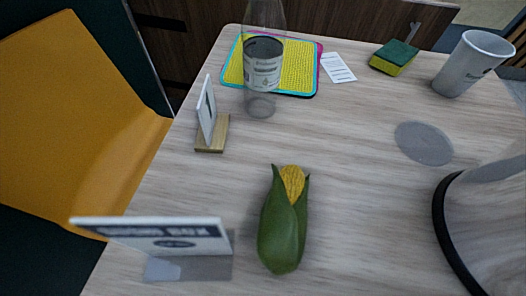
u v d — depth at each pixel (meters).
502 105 0.475
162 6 0.721
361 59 0.542
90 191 0.573
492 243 0.242
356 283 0.272
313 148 0.383
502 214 0.234
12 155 0.424
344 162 0.370
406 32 0.641
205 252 0.259
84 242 0.688
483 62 0.399
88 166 0.580
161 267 0.269
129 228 0.165
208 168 0.349
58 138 0.507
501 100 0.485
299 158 0.369
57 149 0.505
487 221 0.248
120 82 0.625
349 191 0.341
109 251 0.276
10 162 0.421
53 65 0.481
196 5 0.697
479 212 0.259
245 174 0.347
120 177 0.634
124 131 0.672
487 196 0.254
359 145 0.392
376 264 0.285
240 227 0.301
